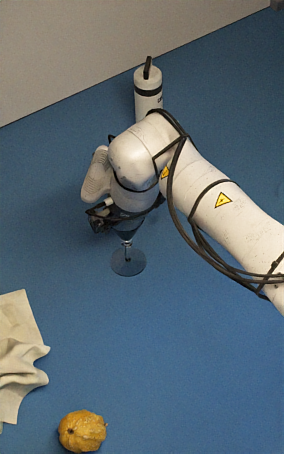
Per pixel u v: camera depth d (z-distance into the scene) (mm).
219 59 1817
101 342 1359
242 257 901
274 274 853
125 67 1792
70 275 1448
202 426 1258
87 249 1485
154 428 1258
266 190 1564
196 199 960
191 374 1316
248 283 885
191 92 1749
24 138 1673
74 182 1591
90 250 1483
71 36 1642
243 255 900
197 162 991
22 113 1705
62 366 1332
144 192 1140
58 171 1611
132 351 1346
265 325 1371
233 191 950
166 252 1475
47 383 1271
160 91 1577
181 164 992
